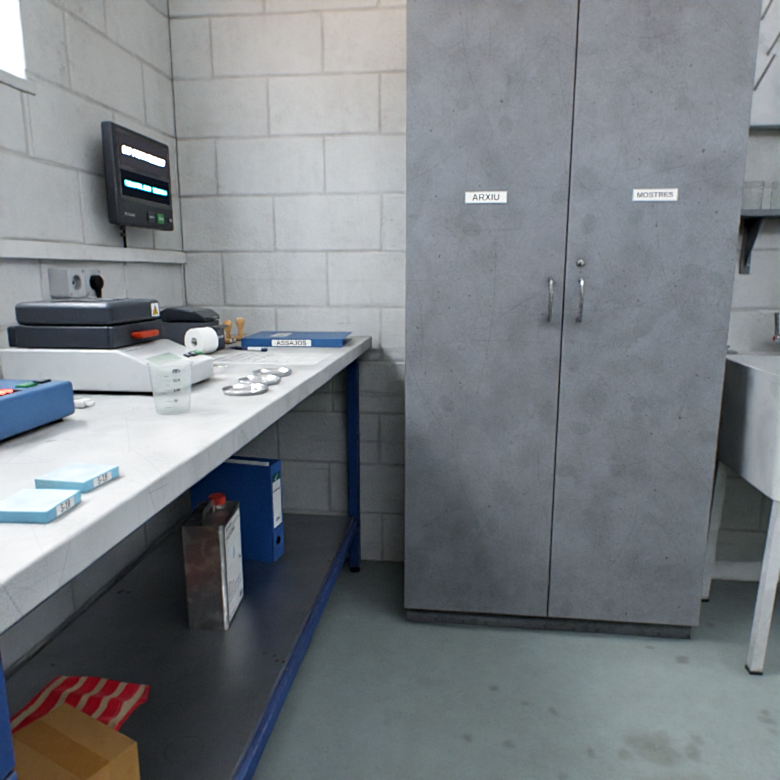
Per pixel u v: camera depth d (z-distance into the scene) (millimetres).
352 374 2266
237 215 2313
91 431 915
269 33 2180
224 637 1582
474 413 1869
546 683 1760
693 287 1728
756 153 2068
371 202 2246
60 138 1643
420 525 1956
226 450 909
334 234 2283
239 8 2176
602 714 1637
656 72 1639
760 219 2023
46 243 1559
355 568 2422
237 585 1705
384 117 2187
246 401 1127
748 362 2062
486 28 1668
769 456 1710
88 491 664
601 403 1818
